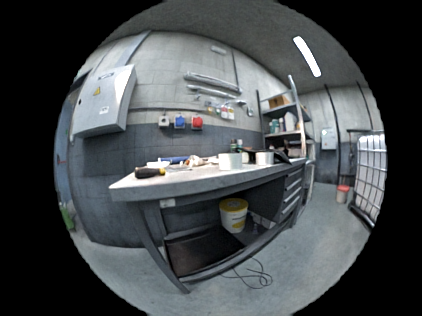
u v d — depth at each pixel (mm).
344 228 380
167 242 639
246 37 832
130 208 211
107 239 395
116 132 554
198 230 896
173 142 832
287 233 854
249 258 647
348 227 330
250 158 639
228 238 772
